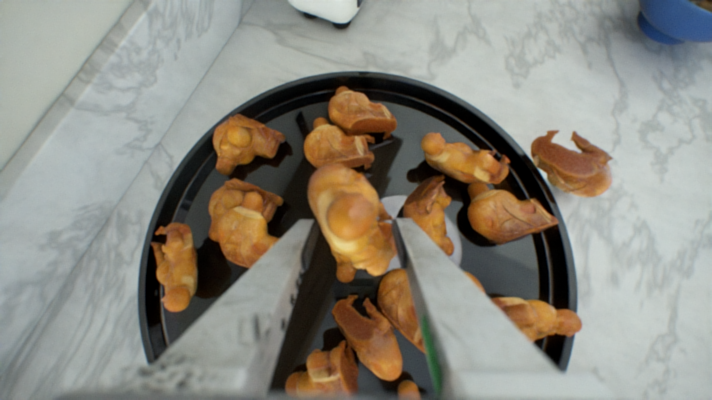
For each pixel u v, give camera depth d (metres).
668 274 0.223
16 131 0.195
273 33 0.305
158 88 0.257
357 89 0.276
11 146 0.196
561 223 0.215
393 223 0.122
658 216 0.233
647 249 0.228
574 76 0.268
